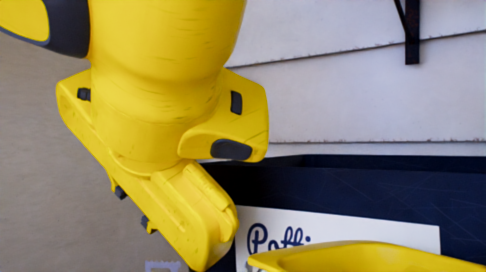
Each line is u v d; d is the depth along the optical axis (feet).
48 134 2.388
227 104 1.146
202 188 1.167
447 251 1.093
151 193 1.306
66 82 1.325
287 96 2.898
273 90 2.966
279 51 2.905
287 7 2.895
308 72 2.820
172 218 1.277
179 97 0.970
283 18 2.907
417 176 1.120
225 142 1.107
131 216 2.768
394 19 2.480
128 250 2.750
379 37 2.520
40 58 2.366
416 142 2.451
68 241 2.465
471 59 2.287
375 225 1.189
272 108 2.960
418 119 2.408
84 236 2.534
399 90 2.479
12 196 2.254
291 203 1.338
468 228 1.063
